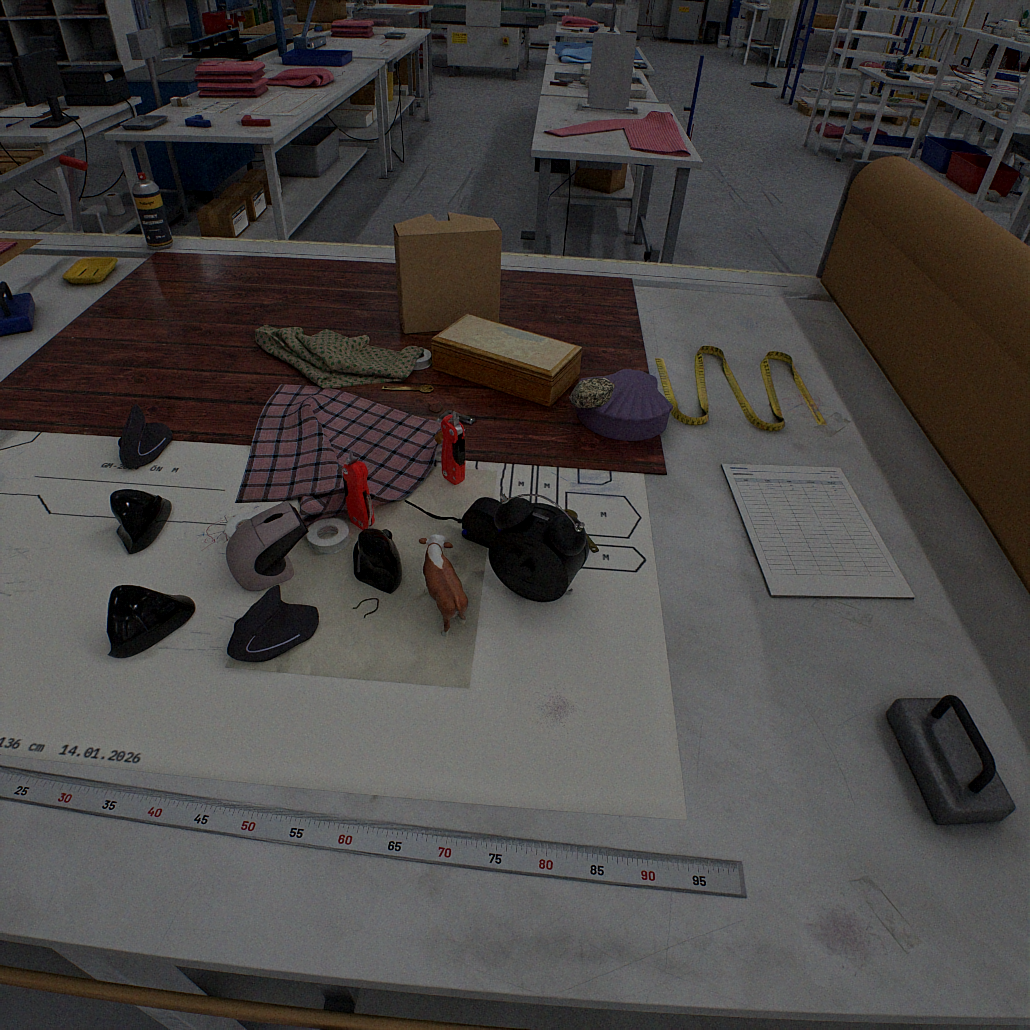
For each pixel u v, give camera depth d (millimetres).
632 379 1237
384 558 886
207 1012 607
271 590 803
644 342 1471
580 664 834
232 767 715
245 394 1250
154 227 1731
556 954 596
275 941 593
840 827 691
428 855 656
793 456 1179
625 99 3565
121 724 745
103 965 730
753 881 649
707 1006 568
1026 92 3196
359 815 684
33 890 611
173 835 658
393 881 637
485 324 1341
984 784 672
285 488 1057
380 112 4886
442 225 1358
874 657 858
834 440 1222
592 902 630
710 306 1627
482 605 899
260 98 3581
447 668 822
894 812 704
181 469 1085
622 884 642
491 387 1293
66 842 646
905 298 1336
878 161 1554
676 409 1249
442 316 1444
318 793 699
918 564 989
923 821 697
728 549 997
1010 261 1085
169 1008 612
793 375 1394
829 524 1041
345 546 968
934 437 1217
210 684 790
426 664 825
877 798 716
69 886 616
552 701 794
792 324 1575
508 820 687
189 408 1210
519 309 1560
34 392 1234
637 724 775
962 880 652
